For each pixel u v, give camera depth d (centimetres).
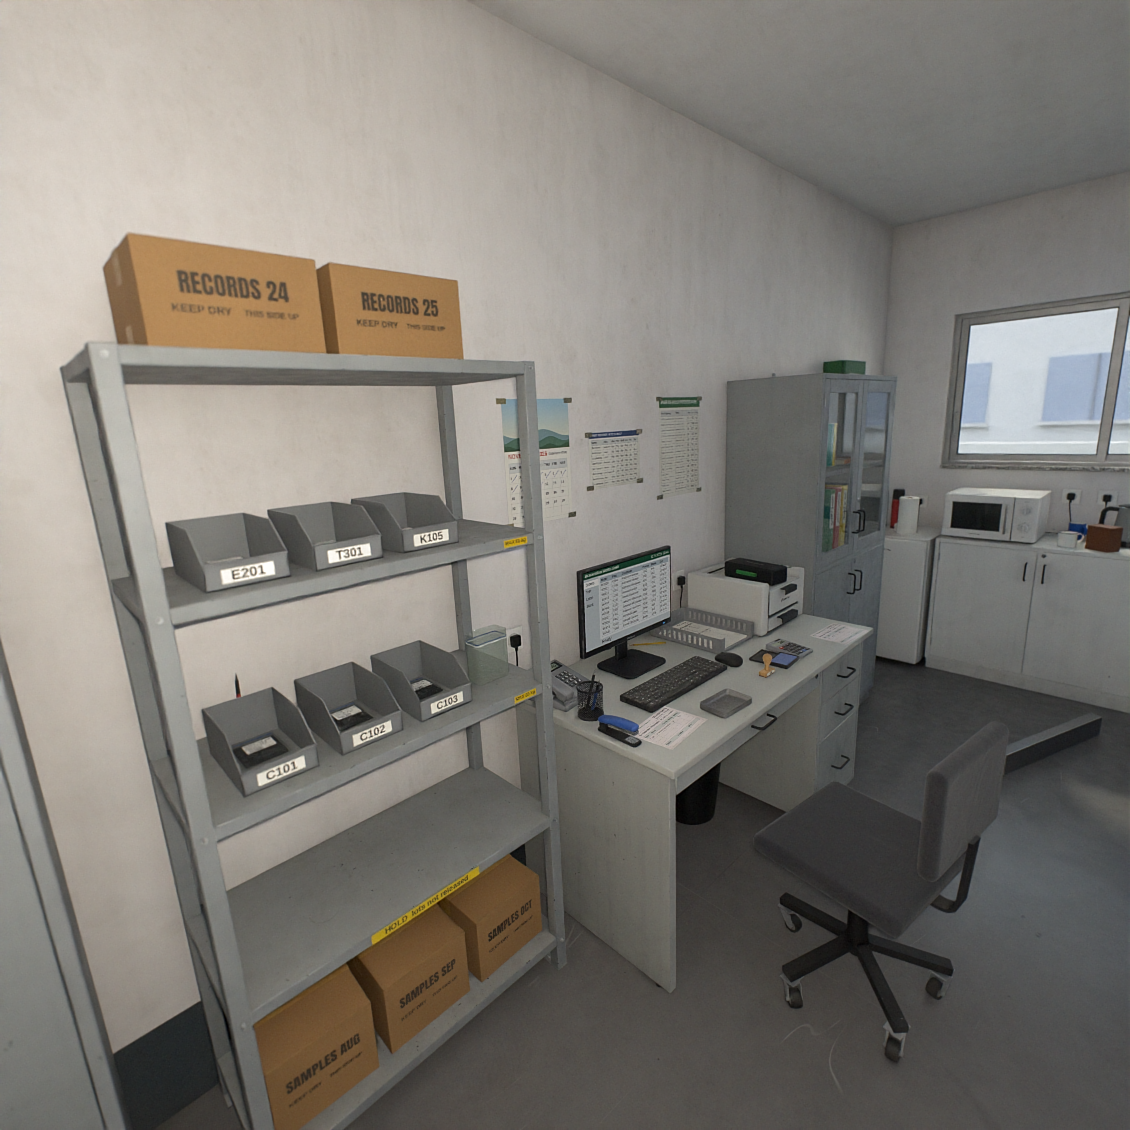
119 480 92.7
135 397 125.9
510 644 206.5
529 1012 172.3
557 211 197.7
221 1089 154.8
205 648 141.4
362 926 138.1
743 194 270.7
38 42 109.1
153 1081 145.9
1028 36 194.0
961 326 384.4
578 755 184.4
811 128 250.7
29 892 87.7
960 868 160.8
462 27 166.0
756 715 183.1
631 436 238.4
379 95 152.7
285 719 138.8
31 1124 91.5
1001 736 148.1
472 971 171.2
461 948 162.2
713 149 251.2
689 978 180.4
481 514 192.3
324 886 150.7
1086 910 197.9
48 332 115.2
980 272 367.7
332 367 113.3
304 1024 138.6
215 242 132.2
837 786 194.0
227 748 120.7
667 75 206.8
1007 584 345.6
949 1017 165.4
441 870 154.3
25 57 108.2
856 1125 141.6
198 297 102.7
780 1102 147.0
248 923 140.4
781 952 187.7
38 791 105.1
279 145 138.5
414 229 164.0
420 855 160.1
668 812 161.3
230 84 130.3
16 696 118.9
